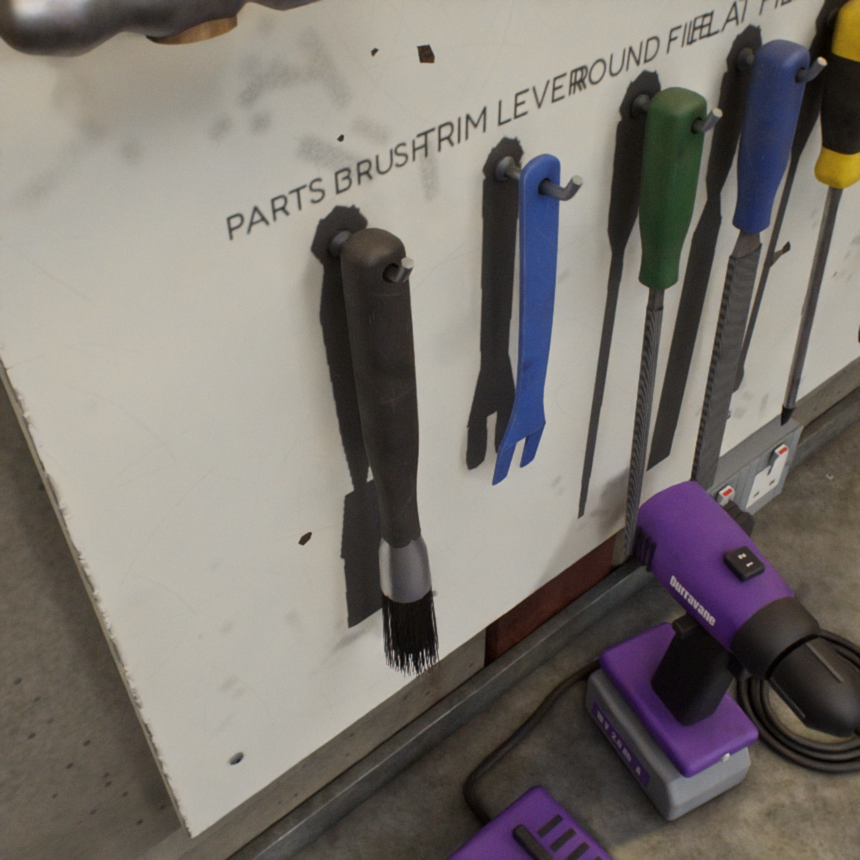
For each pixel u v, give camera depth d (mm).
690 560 646
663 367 672
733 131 569
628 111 497
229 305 399
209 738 559
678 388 703
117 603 450
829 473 1036
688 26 491
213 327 400
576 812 787
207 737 557
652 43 481
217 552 476
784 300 740
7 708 495
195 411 418
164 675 501
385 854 766
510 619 820
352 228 419
